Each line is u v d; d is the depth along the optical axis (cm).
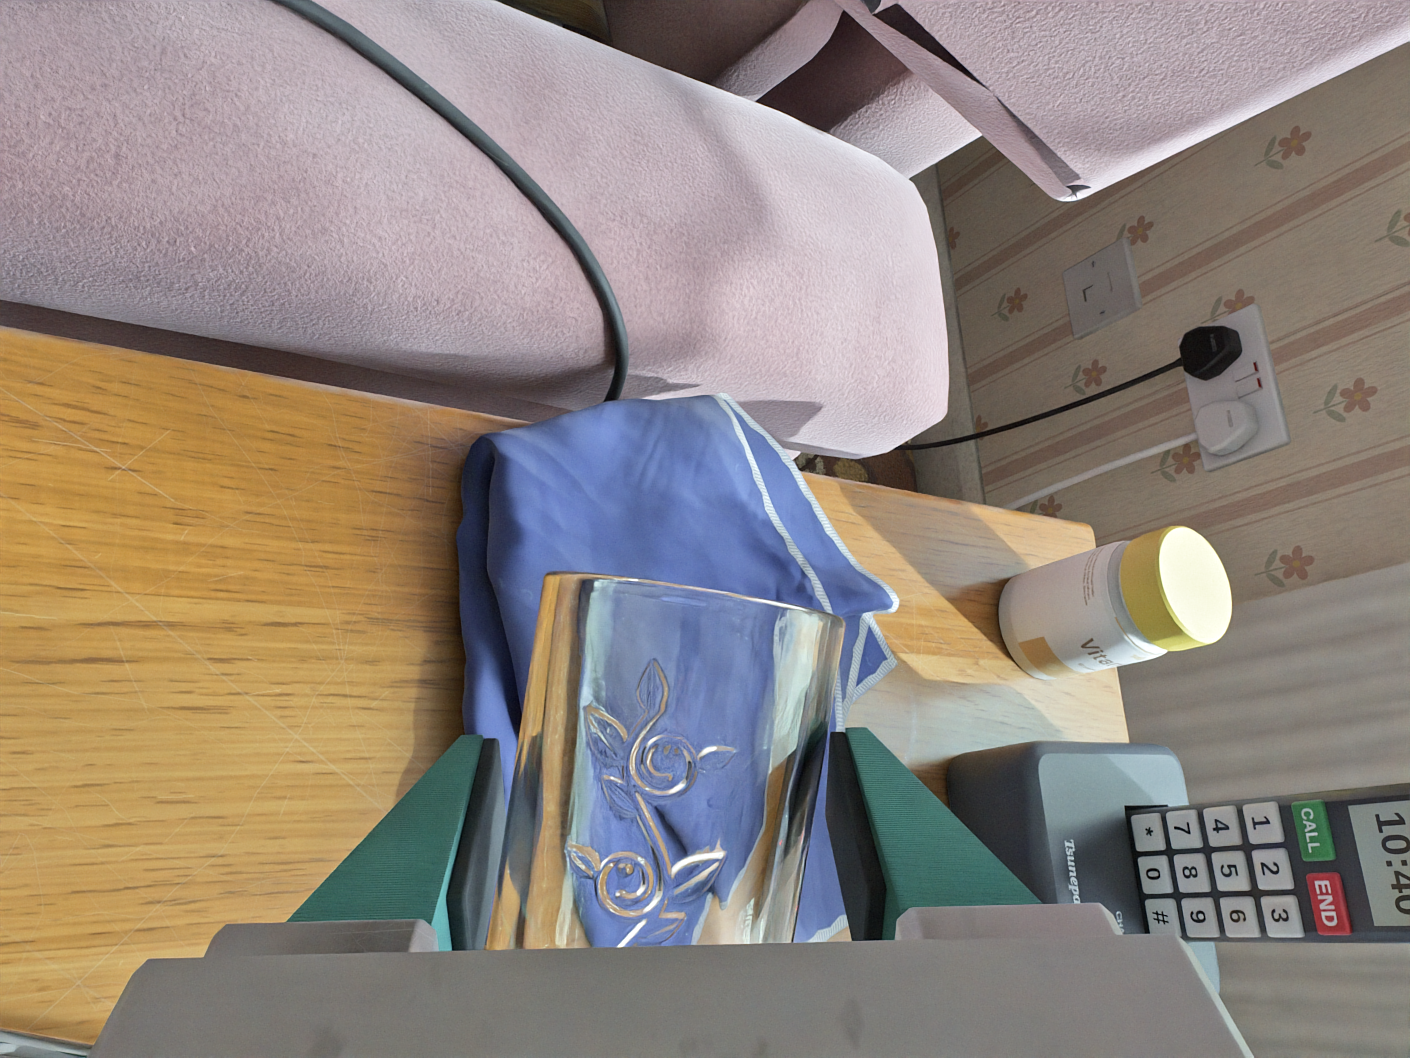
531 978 8.4
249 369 50.0
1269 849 41.8
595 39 64.1
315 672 34.7
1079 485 125.4
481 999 8.2
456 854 12.4
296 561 35.4
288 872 32.8
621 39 61.7
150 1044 7.9
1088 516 123.9
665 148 46.6
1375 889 38.7
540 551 37.5
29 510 31.6
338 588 35.9
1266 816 42.0
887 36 43.7
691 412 45.5
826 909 42.5
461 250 41.2
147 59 35.4
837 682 44.7
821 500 48.5
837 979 8.4
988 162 142.4
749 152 49.5
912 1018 8.1
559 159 43.3
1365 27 40.7
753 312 48.2
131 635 32.2
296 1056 7.8
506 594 36.8
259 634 34.1
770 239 48.7
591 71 45.9
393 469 38.0
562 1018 8.1
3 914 28.8
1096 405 124.6
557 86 44.2
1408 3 39.6
